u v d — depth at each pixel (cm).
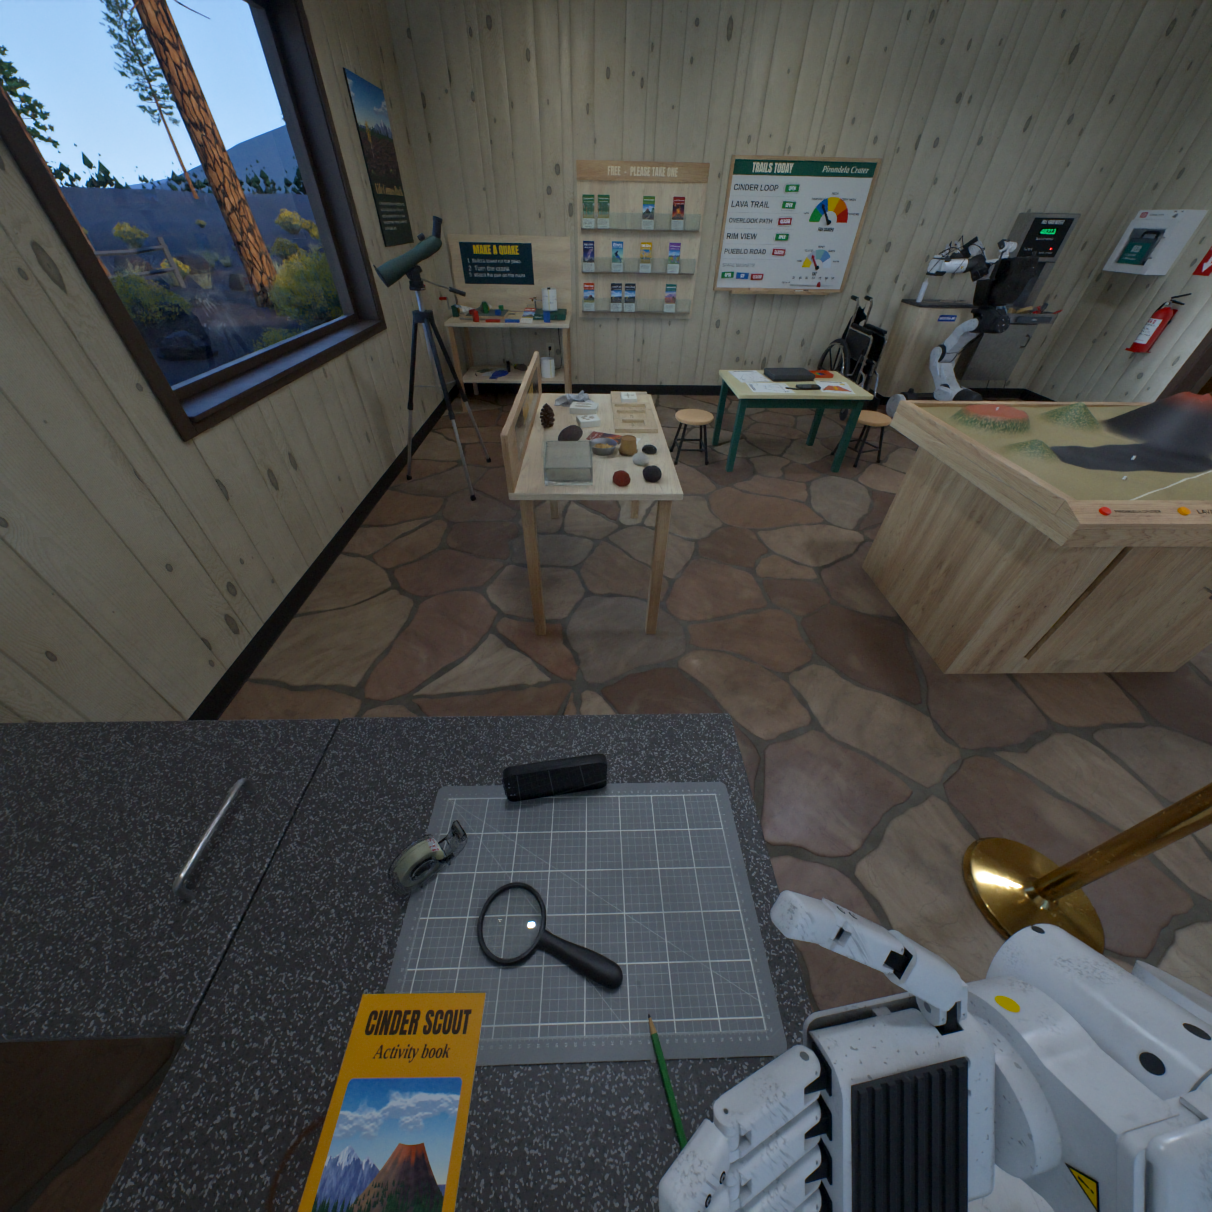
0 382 104.8
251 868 61.0
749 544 258.0
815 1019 21.5
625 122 341.6
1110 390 396.3
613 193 366.0
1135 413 169.7
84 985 51.6
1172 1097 19.3
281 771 71.5
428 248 233.8
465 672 183.1
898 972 20.3
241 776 70.8
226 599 169.6
